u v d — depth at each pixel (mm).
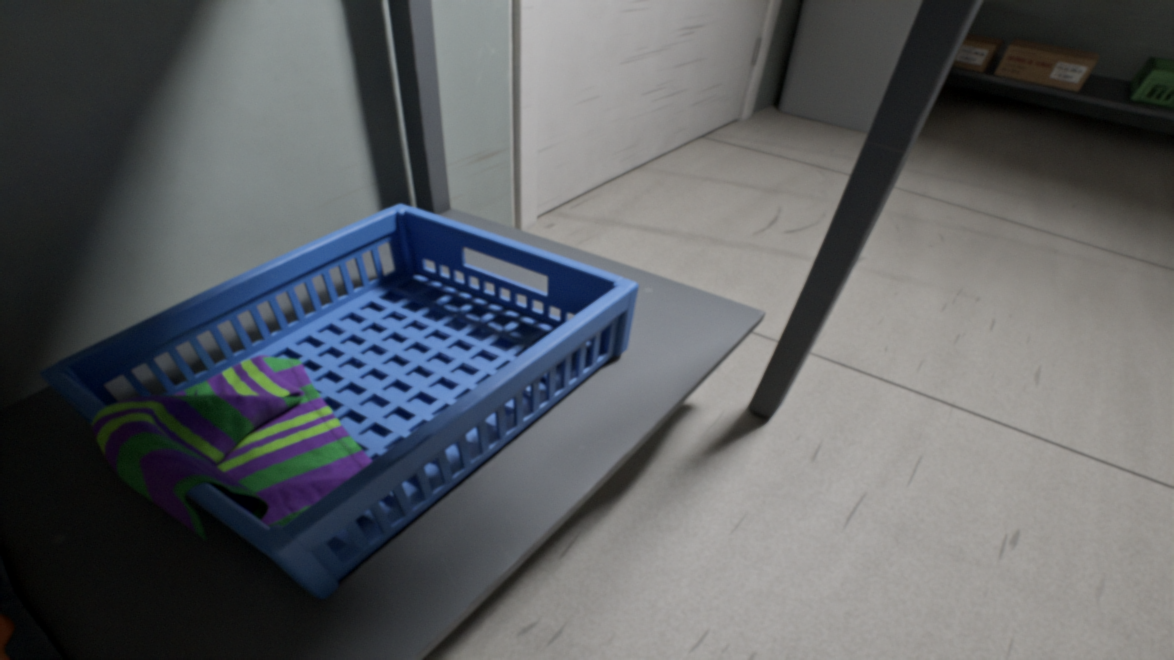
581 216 1251
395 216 682
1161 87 1727
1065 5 2008
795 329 696
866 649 583
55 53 463
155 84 537
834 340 977
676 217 1269
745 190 1394
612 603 617
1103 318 1076
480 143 967
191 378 576
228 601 427
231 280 561
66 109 491
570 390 611
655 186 1382
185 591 430
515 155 1053
